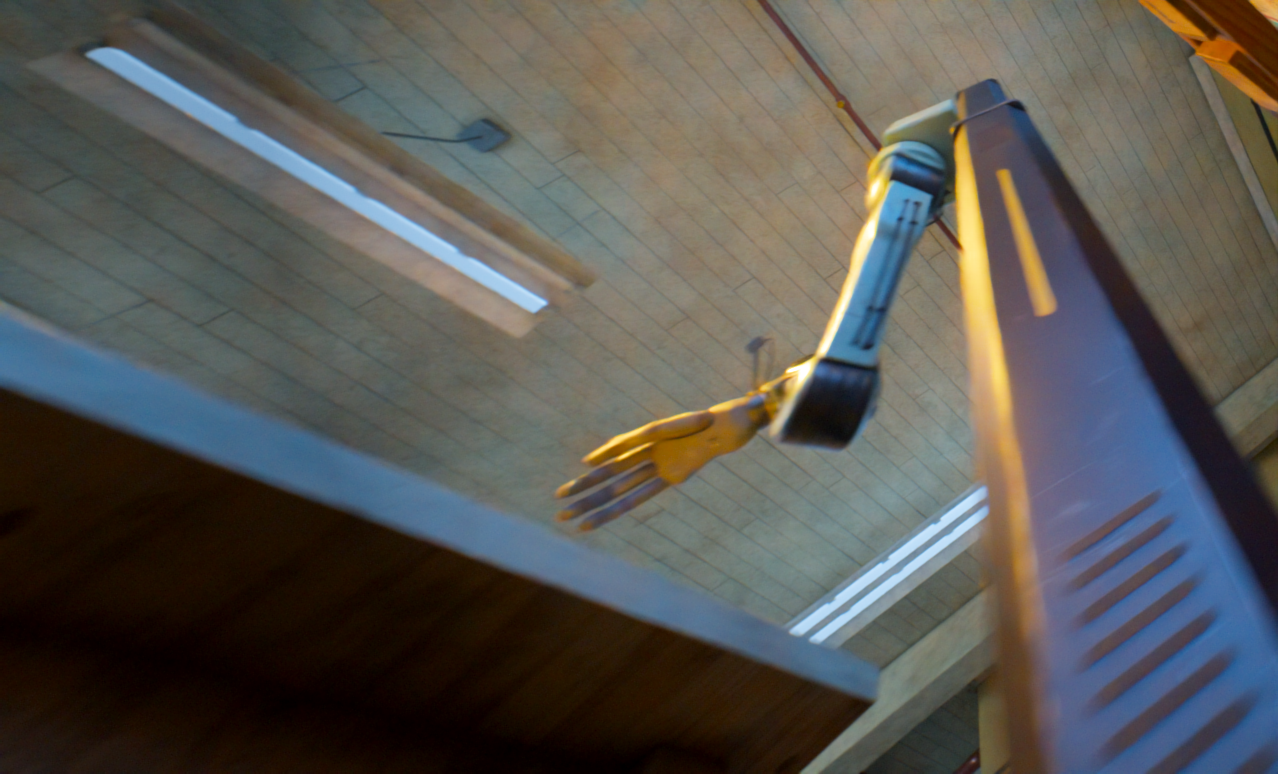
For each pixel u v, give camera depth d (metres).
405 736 0.471
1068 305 0.324
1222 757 0.136
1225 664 0.152
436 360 2.251
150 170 1.833
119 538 0.381
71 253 1.816
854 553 3.223
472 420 2.350
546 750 0.531
